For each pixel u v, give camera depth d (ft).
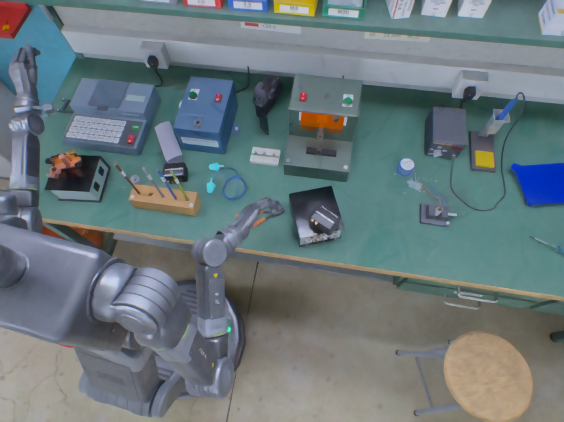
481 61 4.089
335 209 3.709
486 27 2.991
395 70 4.255
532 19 3.007
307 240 3.767
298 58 4.332
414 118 4.457
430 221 3.872
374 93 4.635
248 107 4.626
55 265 2.097
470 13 3.015
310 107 3.764
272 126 4.493
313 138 4.122
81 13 4.409
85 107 4.389
